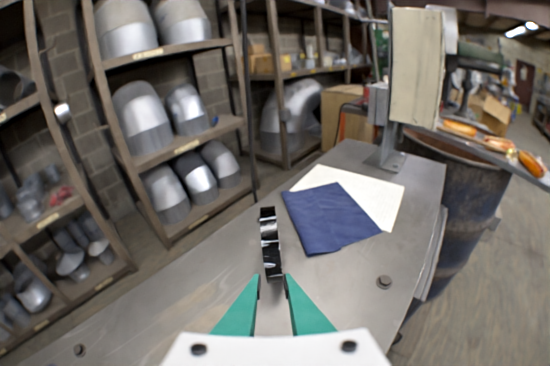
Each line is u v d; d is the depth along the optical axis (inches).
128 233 67.23
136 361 7.94
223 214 71.96
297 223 15.61
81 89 50.96
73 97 49.82
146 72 65.52
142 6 37.74
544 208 44.55
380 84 19.64
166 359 2.04
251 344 2.50
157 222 54.72
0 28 16.83
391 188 18.36
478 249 43.31
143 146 50.70
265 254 9.86
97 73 33.03
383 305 9.78
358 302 10.27
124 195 73.68
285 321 10.00
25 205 28.62
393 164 20.96
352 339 2.43
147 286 12.27
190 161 68.50
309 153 103.89
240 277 12.68
